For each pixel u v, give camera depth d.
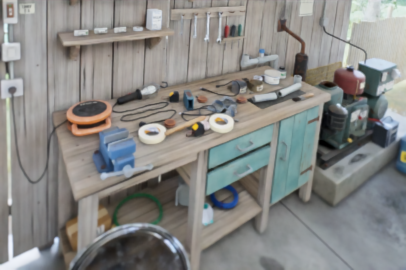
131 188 1.945
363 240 1.902
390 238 1.934
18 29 1.410
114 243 1.096
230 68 2.302
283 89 1.972
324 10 2.917
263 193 1.839
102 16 1.640
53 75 1.539
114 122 1.512
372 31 3.717
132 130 1.456
